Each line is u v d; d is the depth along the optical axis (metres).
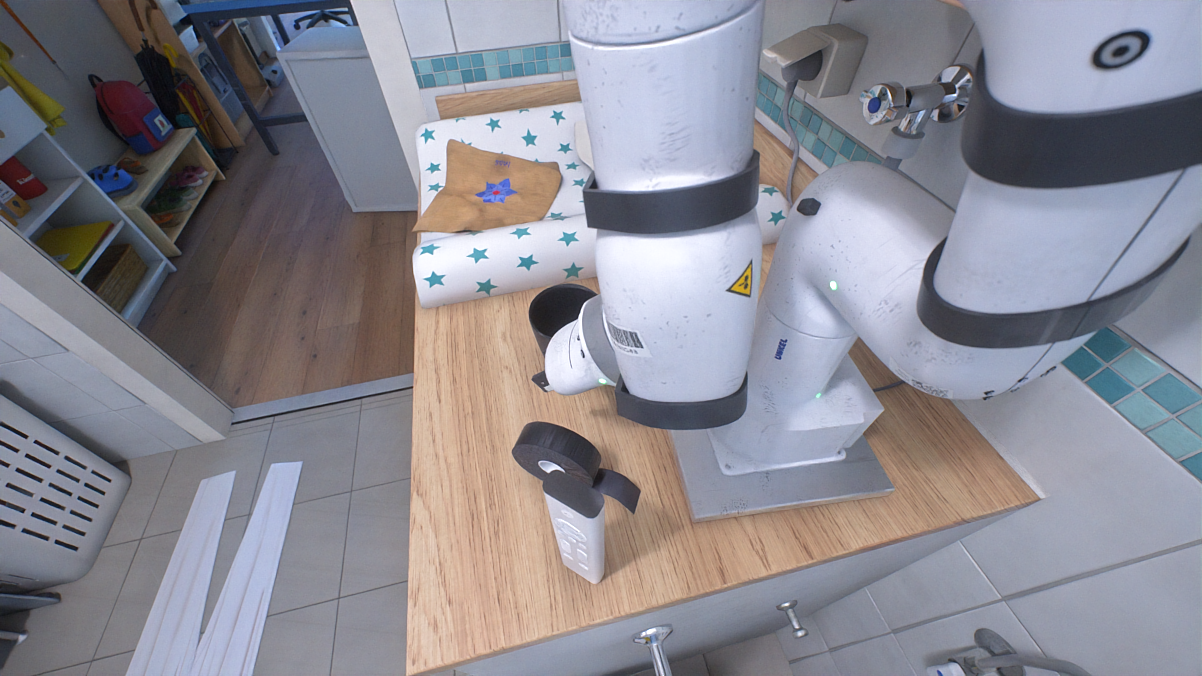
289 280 2.057
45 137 1.633
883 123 0.435
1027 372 0.198
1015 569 0.476
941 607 0.584
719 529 0.423
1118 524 0.380
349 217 2.377
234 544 1.294
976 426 0.483
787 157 0.684
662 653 0.477
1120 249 0.136
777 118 0.719
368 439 1.504
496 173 0.777
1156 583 0.363
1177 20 0.090
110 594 1.219
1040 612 0.459
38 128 1.588
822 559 0.404
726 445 0.452
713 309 0.200
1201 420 0.320
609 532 0.425
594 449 0.412
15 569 1.113
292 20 4.959
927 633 0.616
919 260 0.230
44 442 1.192
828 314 0.319
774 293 0.338
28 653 1.136
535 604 0.388
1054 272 0.145
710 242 0.185
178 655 1.118
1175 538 0.346
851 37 0.526
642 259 0.191
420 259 0.594
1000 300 0.160
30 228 1.525
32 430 1.167
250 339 1.822
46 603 1.192
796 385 0.376
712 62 0.163
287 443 1.504
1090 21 0.096
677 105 0.172
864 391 0.412
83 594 1.221
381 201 2.378
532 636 0.372
